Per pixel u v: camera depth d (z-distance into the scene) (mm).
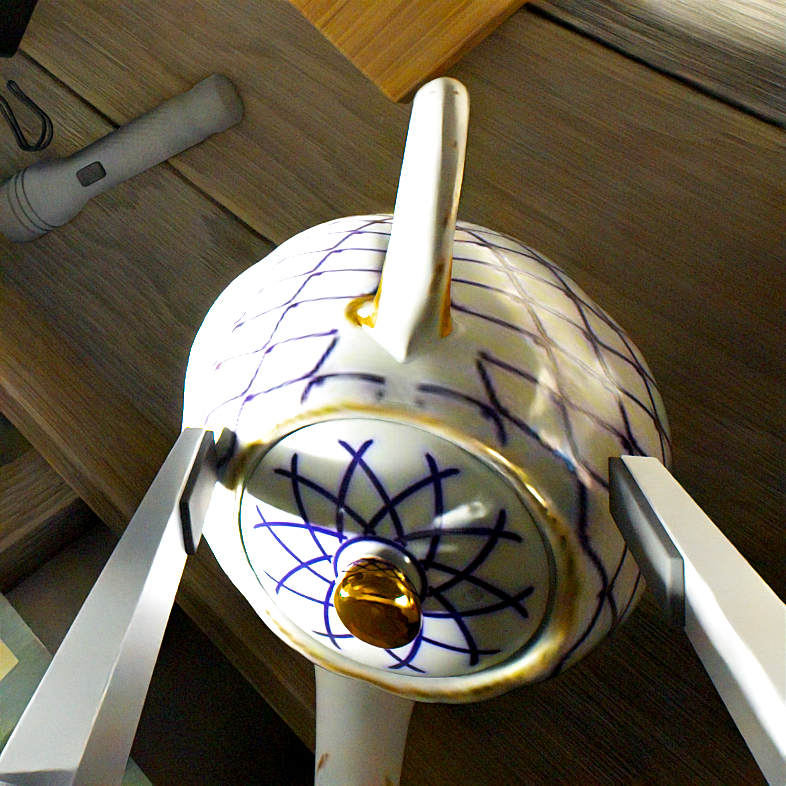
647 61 354
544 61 369
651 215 354
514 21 373
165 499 161
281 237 445
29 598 490
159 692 483
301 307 197
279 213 444
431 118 176
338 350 180
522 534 160
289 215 441
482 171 386
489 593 161
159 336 496
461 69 387
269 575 183
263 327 202
